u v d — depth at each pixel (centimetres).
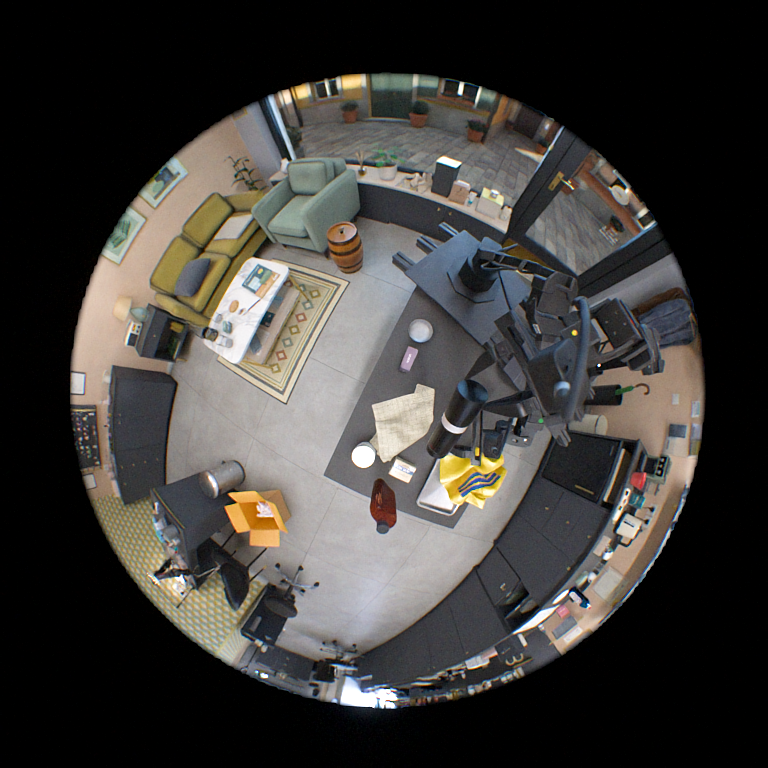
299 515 135.7
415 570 133.4
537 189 63.0
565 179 38.9
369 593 131.9
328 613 129.7
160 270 69.8
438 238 142.5
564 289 22.4
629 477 47.7
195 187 50.1
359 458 53.7
